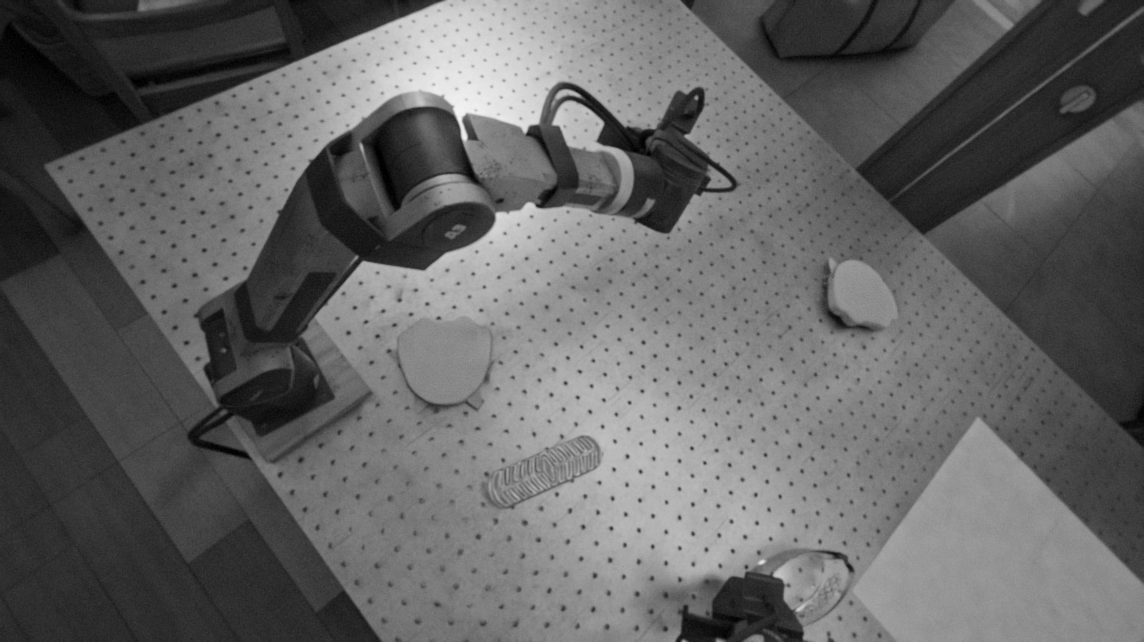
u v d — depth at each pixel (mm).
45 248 1359
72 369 1274
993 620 671
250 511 1242
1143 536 758
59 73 1534
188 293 623
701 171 480
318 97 751
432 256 360
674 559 623
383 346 645
